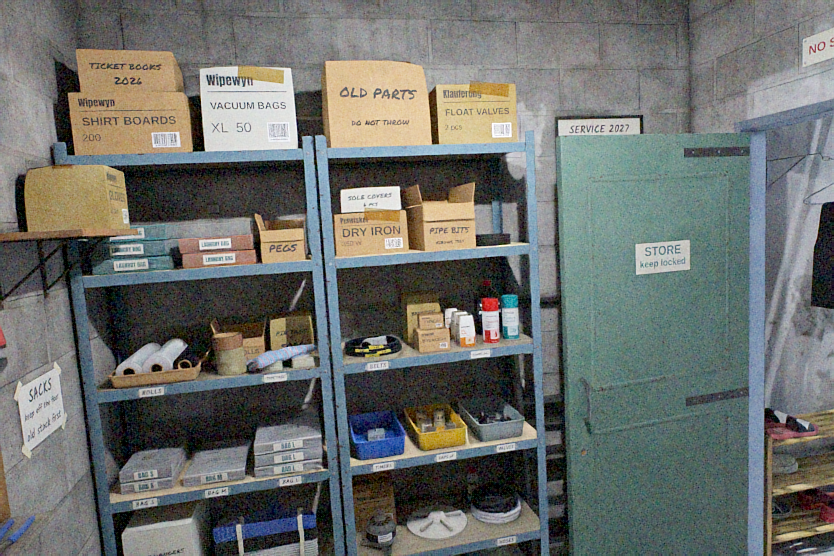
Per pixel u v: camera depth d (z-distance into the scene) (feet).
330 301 6.191
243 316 7.241
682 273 7.210
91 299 6.244
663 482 7.409
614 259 6.891
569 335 6.797
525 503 7.708
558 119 7.919
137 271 5.812
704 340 7.407
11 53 4.870
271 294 7.294
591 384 6.949
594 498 7.109
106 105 5.596
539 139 7.920
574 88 7.967
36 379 4.829
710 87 7.962
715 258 7.344
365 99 6.152
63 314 5.486
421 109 6.314
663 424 7.328
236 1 6.880
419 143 6.341
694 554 7.672
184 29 6.779
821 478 8.714
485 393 8.093
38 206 4.717
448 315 7.408
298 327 6.809
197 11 6.793
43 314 5.065
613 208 6.825
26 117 5.051
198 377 6.107
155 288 6.975
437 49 7.483
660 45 8.204
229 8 6.869
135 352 6.379
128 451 7.060
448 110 6.402
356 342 7.182
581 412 6.941
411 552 6.723
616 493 7.202
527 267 8.058
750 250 7.674
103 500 5.854
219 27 6.864
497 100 6.498
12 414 4.403
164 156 5.685
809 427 8.426
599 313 6.895
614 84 8.098
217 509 7.393
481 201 7.814
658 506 7.419
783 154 8.851
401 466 6.556
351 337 7.581
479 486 7.704
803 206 9.027
